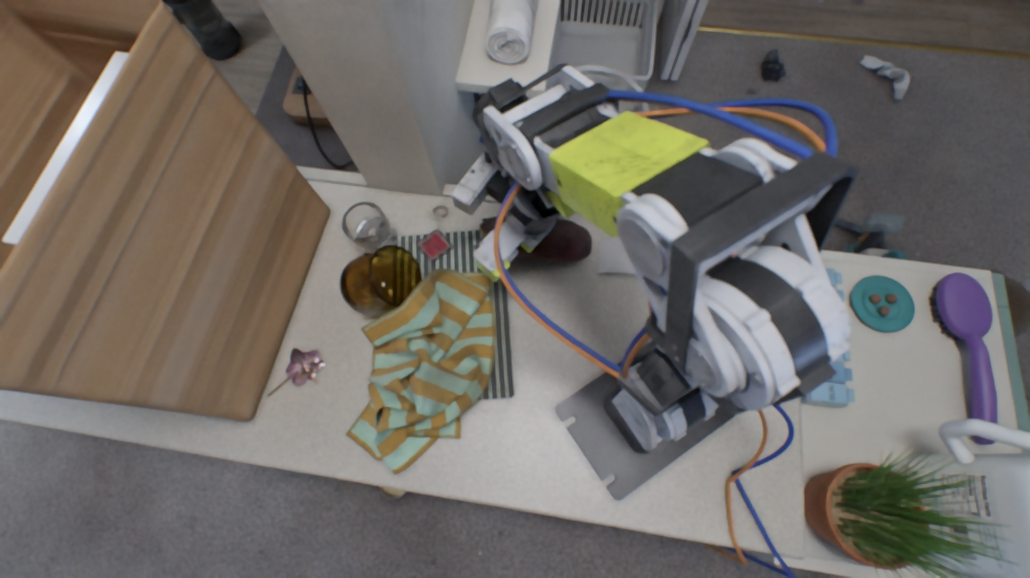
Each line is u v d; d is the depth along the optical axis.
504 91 0.416
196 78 0.413
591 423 0.564
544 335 0.610
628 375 0.410
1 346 0.305
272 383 0.603
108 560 1.384
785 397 0.256
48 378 0.336
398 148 0.589
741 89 1.842
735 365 0.242
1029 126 1.744
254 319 0.554
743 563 0.526
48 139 0.473
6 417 0.601
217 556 1.378
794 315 0.232
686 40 1.672
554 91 0.389
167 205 0.408
